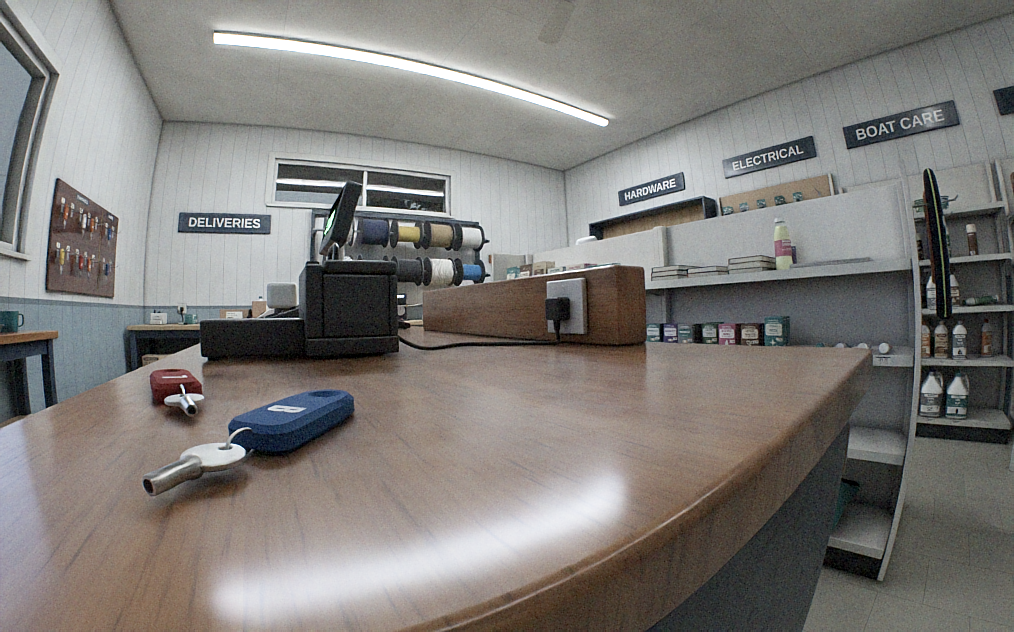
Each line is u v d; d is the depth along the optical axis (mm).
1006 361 1156
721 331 1424
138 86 2145
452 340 747
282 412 157
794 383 214
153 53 1960
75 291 1550
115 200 2091
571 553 78
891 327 1004
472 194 4676
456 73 2893
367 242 3728
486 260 4726
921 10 1341
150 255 2866
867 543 787
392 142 4187
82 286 1637
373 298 490
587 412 205
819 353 313
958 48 1367
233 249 3302
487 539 86
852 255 1142
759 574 170
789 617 232
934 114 1632
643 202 4265
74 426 125
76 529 58
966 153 1485
